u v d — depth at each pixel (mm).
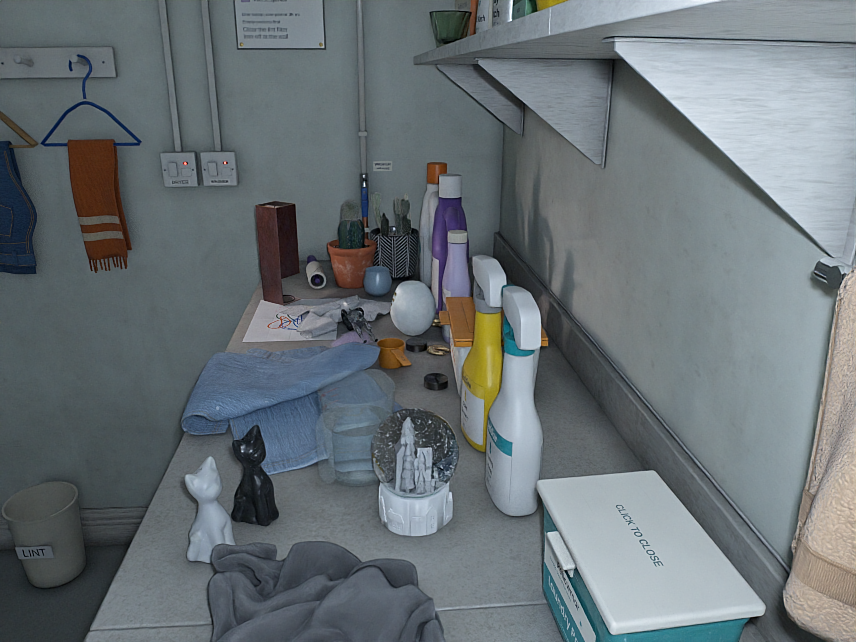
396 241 1598
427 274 1577
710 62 442
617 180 967
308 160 1733
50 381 1880
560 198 1255
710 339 714
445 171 1583
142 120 1661
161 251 1781
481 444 891
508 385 743
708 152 706
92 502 2029
